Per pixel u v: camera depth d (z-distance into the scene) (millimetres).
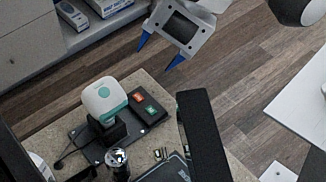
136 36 2659
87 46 2624
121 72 2487
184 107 752
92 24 2566
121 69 2501
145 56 2555
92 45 2627
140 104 1175
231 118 2267
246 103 2322
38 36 2245
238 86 2394
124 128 1095
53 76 2489
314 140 1093
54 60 2421
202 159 691
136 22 2734
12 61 2205
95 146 1117
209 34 731
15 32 2134
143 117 1149
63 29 2551
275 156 2120
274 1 679
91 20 2588
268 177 2039
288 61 2491
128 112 1178
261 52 2541
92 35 2524
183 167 1075
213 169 680
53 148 1124
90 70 2506
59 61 2551
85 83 2448
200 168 682
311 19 676
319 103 1162
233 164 1077
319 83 1204
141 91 1202
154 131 1145
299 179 1460
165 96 1214
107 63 2533
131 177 1066
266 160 2109
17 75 2311
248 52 2544
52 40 2323
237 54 2538
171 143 1121
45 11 2176
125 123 1089
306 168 1392
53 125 1168
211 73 2457
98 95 970
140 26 2711
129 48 2599
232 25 2686
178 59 786
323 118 1132
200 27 727
